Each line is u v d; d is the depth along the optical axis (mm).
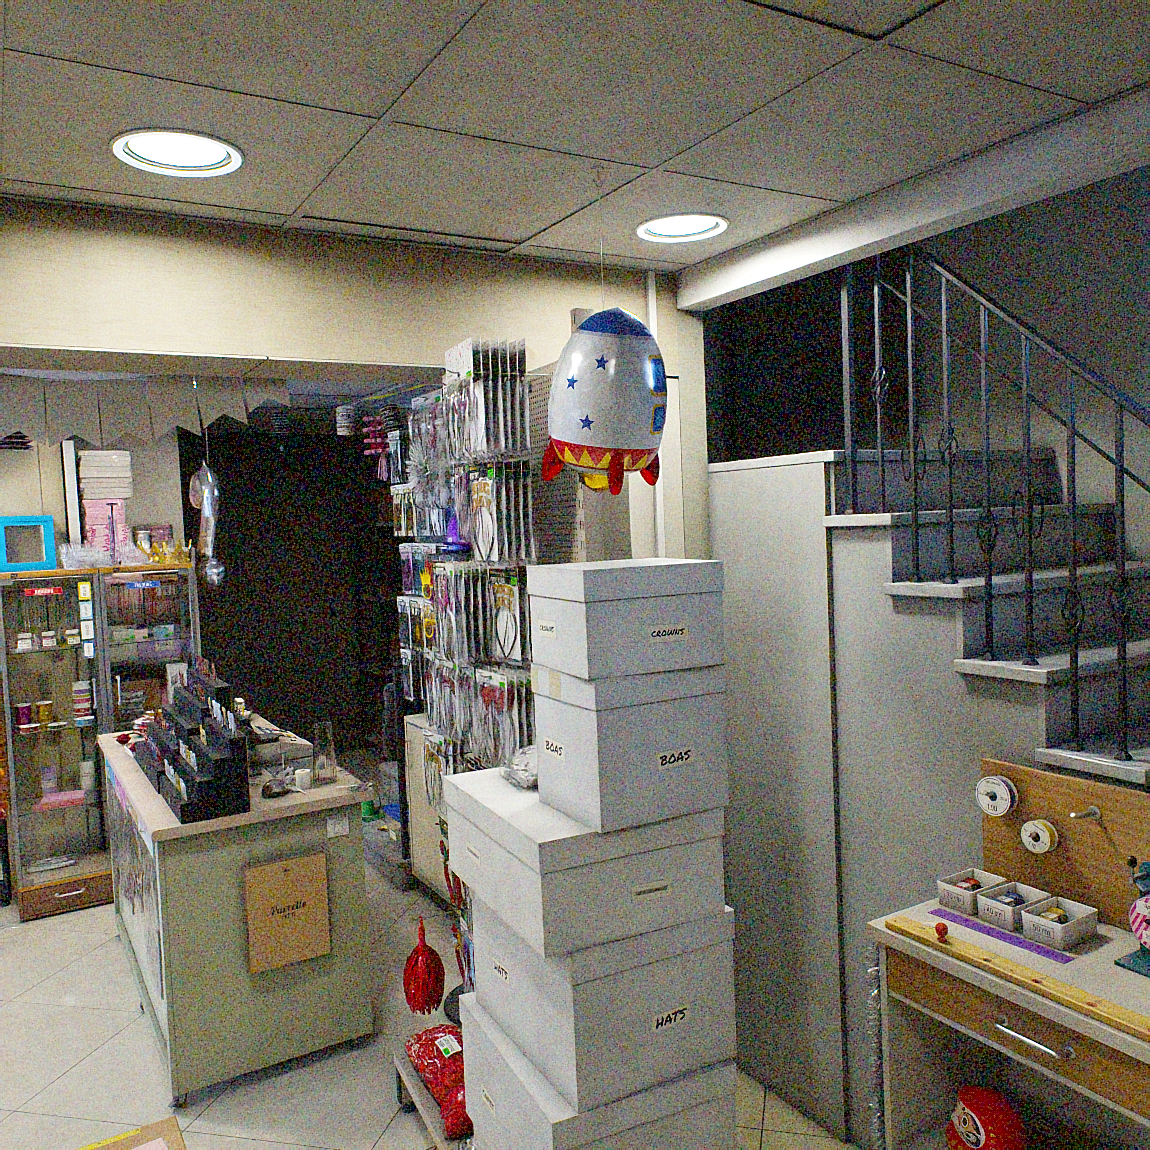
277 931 3086
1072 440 2072
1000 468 2981
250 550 7296
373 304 2480
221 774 2996
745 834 3006
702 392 3029
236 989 3077
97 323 2160
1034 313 3108
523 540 2383
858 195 2295
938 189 2146
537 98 1690
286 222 2302
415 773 4589
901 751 2486
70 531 4941
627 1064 1841
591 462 1992
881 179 2190
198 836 3006
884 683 2519
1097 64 1663
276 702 7423
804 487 2691
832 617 2655
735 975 3094
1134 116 1783
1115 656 2258
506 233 2480
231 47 1472
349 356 2451
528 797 2031
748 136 1902
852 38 1522
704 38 1504
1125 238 2853
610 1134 1823
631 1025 1843
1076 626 2084
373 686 7814
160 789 3291
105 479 5034
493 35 1467
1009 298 3179
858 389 3700
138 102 1647
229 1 1346
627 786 1806
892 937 1985
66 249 2126
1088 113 1854
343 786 3253
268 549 7363
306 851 3179
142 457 5503
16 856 4531
